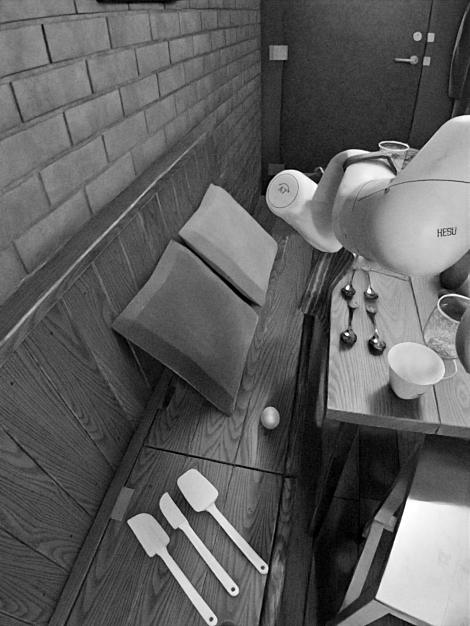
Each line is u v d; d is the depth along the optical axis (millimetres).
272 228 2545
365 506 1136
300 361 1037
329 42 2188
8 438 529
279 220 2629
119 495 765
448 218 260
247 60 1979
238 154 2037
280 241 1541
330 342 681
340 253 787
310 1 2062
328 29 2141
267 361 1041
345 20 2086
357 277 829
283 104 2500
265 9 2143
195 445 854
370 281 816
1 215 546
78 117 691
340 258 782
